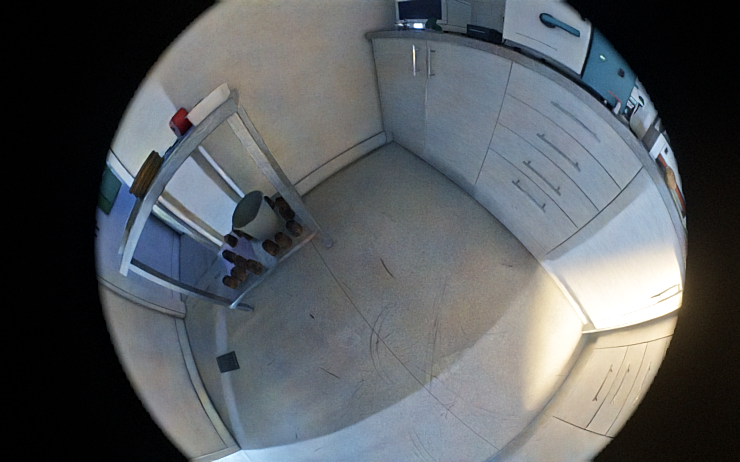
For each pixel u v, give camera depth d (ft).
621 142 0.524
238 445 1.333
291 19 0.964
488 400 2.032
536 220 2.315
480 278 2.952
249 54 1.090
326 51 1.854
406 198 3.736
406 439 1.865
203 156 1.735
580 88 0.576
